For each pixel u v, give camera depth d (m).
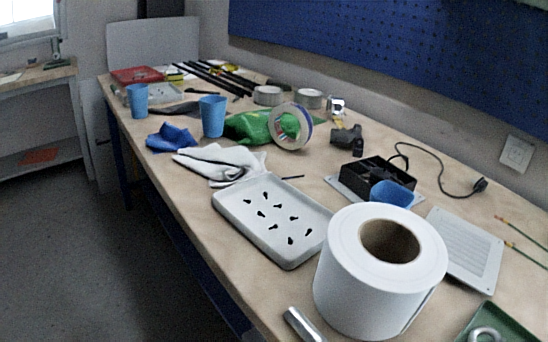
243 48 1.548
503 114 0.629
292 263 0.404
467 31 0.642
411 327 0.332
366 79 0.997
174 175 0.602
